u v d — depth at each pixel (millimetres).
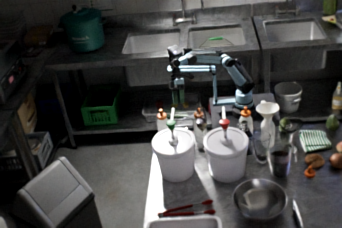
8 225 2985
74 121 3979
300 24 3762
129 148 3863
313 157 2146
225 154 1976
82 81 4268
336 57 4078
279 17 3797
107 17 3952
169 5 3888
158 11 3915
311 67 3460
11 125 2915
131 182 3475
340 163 2048
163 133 2176
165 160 2053
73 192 2426
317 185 2010
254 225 1848
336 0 3638
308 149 2213
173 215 1931
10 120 2855
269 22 3764
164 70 3537
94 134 4109
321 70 4156
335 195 1945
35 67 3449
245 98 2691
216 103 2773
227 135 2073
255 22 3758
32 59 3590
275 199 1927
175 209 1953
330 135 2315
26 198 2264
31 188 2301
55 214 2315
